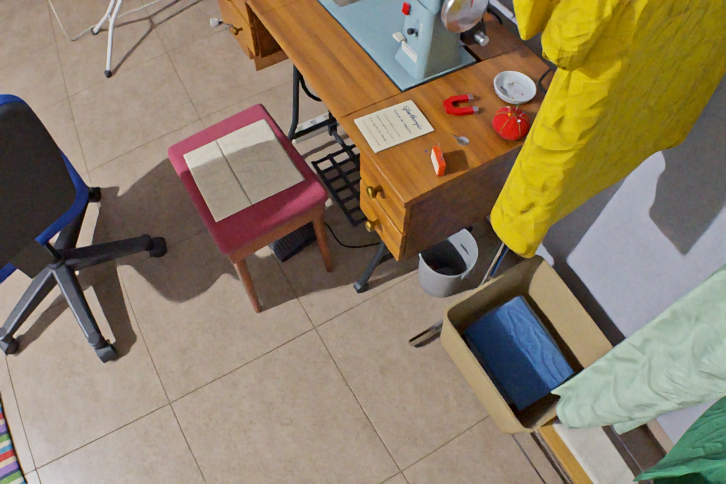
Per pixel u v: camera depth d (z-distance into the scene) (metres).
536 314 1.470
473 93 0.958
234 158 1.272
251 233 1.172
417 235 0.998
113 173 1.792
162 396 1.396
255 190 1.223
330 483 1.291
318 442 1.347
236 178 1.241
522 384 1.297
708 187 0.854
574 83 0.443
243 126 1.327
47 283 1.434
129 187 1.760
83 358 1.442
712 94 0.707
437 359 1.469
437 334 1.507
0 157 0.788
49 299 1.535
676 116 0.731
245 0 1.133
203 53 2.117
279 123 1.908
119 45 2.164
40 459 1.277
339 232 1.676
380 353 1.477
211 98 1.977
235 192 1.220
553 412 1.141
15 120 0.766
